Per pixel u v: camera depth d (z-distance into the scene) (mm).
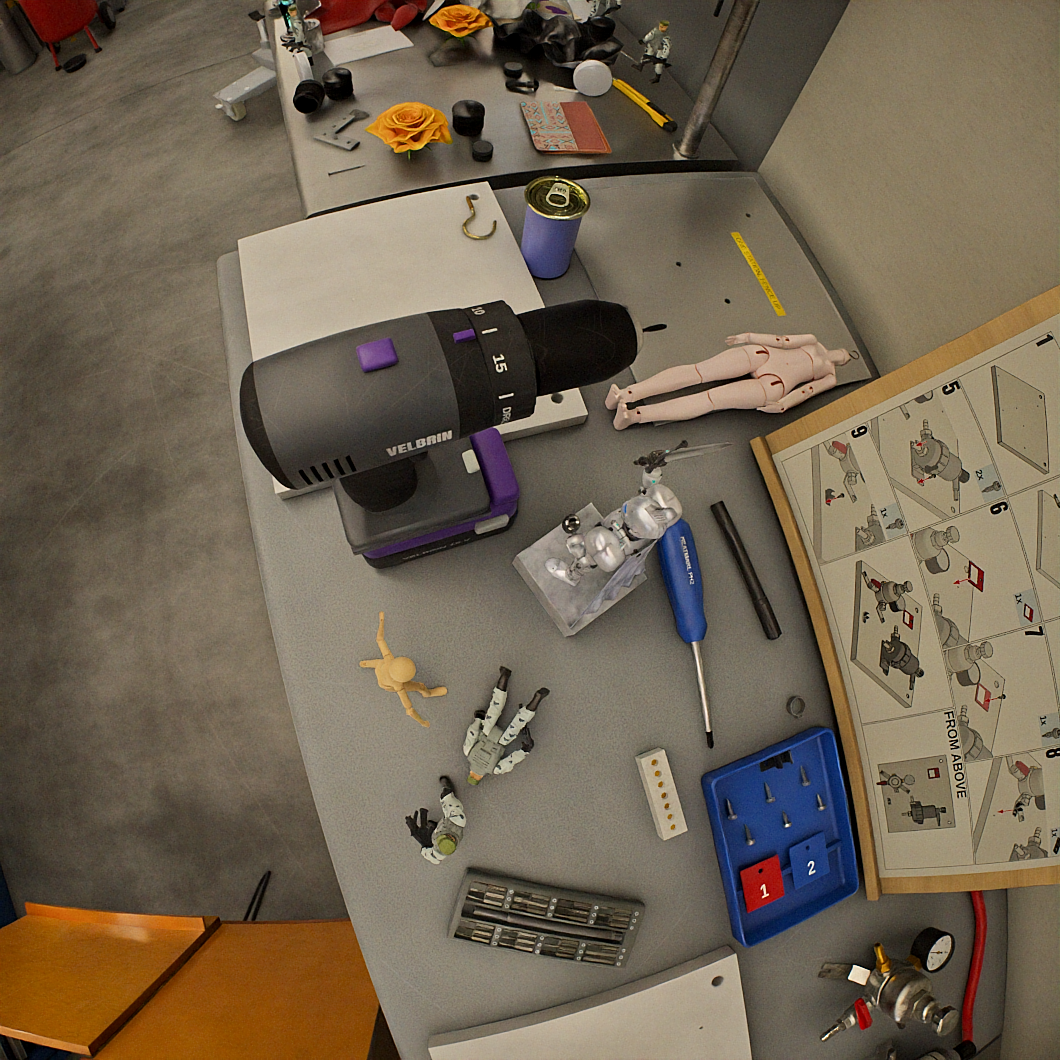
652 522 271
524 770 428
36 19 1612
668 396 486
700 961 381
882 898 390
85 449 1459
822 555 425
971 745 317
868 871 377
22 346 1547
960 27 215
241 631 1350
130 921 848
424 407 230
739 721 432
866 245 448
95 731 1299
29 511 1424
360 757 432
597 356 244
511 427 465
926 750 350
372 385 223
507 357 231
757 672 440
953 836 323
